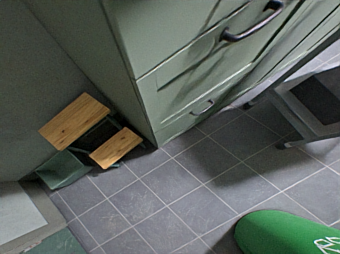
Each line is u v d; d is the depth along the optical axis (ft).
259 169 2.565
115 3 0.349
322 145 2.431
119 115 2.954
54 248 2.515
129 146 2.296
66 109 1.782
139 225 2.838
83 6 0.435
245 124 2.722
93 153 2.406
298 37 1.405
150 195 2.881
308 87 1.779
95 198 3.106
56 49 1.339
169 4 0.422
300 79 1.993
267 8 0.680
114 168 3.120
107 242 2.915
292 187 2.428
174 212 2.744
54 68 1.478
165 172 2.889
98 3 0.367
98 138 3.307
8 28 1.055
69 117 1.756
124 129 2.357
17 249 2.110
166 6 0.422
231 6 0.560
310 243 1.418
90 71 1.266
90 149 2.538
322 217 2.290
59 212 3.202
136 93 0.800
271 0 0.649
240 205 2.542
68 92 1.828
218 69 1.047
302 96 1.891
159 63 0.624
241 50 0.978
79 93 1.937
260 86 2.768
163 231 2.733
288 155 2.508
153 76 0.680
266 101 2.708
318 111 1.822
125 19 0.393
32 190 3.151
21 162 2.601
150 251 2.727
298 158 2.472
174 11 0.450
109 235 2.928
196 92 1.215
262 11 0.697
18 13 1.017
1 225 2.210
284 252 1.510
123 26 0.406
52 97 1.765
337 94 1.597
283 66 2.225
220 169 2.694
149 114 1.047
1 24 1.019
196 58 0.744
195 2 0.462
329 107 1.700
